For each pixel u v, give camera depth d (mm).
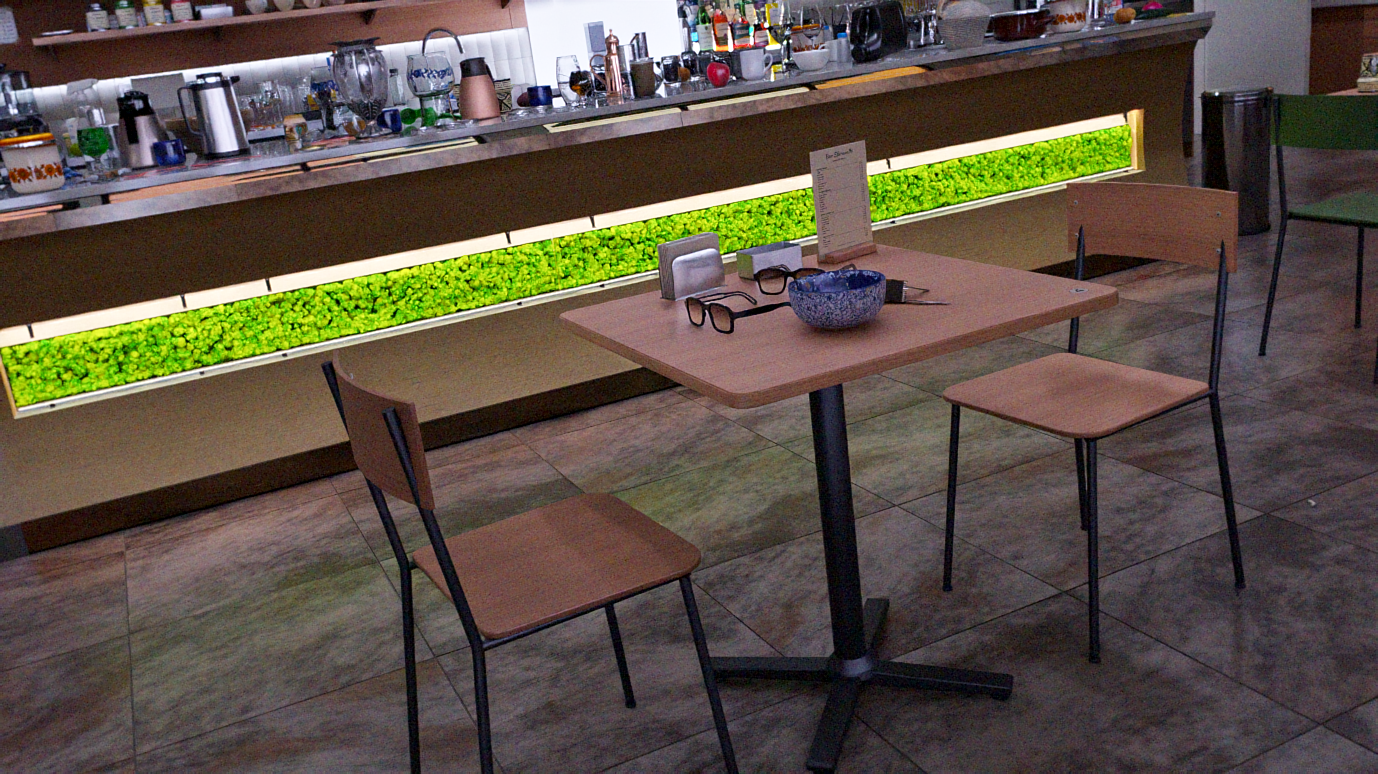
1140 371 2408
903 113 4514
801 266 2293
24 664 2782
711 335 1915
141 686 2609
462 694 2408
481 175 3851
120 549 3405
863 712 2173
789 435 3622
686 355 1820
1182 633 2295
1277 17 7752
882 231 4623
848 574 2158
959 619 2449
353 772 2192
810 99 4231
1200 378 3656
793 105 4217
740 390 1618
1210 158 5378
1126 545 2669
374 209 3747
